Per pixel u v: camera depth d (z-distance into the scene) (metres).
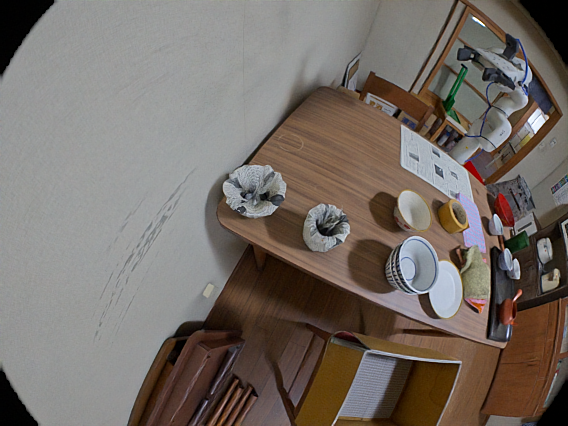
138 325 0.312
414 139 0.648
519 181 0.851
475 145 0.592
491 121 0.446
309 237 0.350
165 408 0.360
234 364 0.841
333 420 0.277
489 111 0.443
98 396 0.161
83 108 0.088
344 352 0.408
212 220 0.499
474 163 2.043
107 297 0.207
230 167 0.456
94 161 0.130
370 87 0.810
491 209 0.587
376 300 0.376
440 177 0.578
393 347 0.414
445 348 0.950
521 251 1.140
